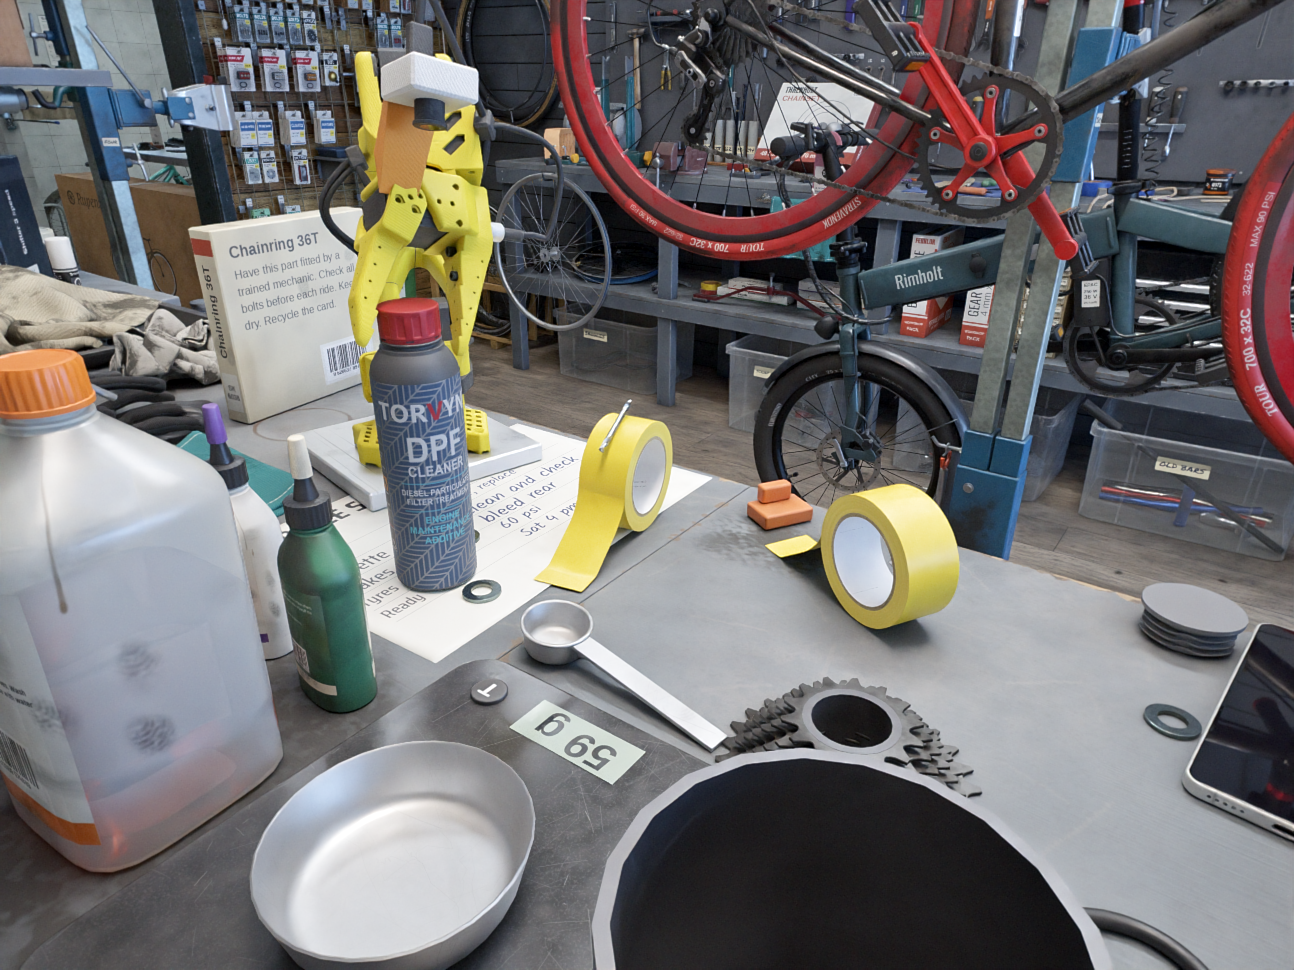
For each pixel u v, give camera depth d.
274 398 0.809
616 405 3.646
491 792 0.346
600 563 0.555
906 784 0.078
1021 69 2.966
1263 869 0.356
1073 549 2.546
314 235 0.812
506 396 3.739
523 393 3.776
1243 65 2.638
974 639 0.496
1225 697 0.438
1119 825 0.375
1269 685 0.446
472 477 0.682
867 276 1.917
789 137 1.685
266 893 0.298
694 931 0.085
